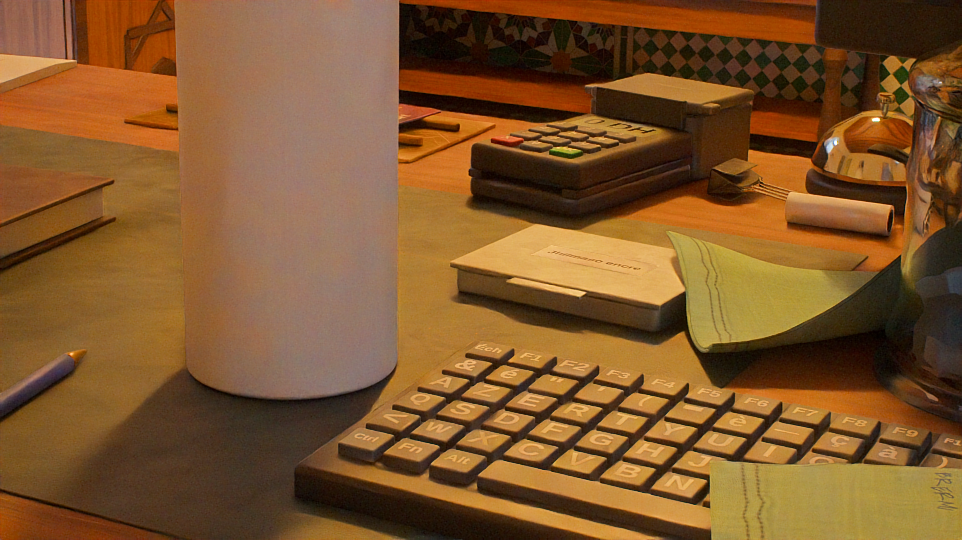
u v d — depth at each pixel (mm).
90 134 1191
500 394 695
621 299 830
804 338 796
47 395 742
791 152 4452
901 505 602
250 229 718
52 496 648
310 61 699
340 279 730
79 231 961
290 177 711
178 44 723
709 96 1105
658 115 1096
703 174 1100
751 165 1074
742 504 602
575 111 4380
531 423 673
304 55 697
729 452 646
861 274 916
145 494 652
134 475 667
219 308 734
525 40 4814
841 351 814
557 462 639
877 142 1036
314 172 712
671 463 646
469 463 639
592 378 718
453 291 883
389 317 759
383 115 728
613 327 836
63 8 3359
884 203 1032
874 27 955
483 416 680
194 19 706
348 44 704
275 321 728
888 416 740
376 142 727
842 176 1041
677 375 777
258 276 723
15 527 626
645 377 721
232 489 657
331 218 720
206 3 699
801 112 4337
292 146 707
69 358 764
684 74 4632
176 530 624
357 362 745
